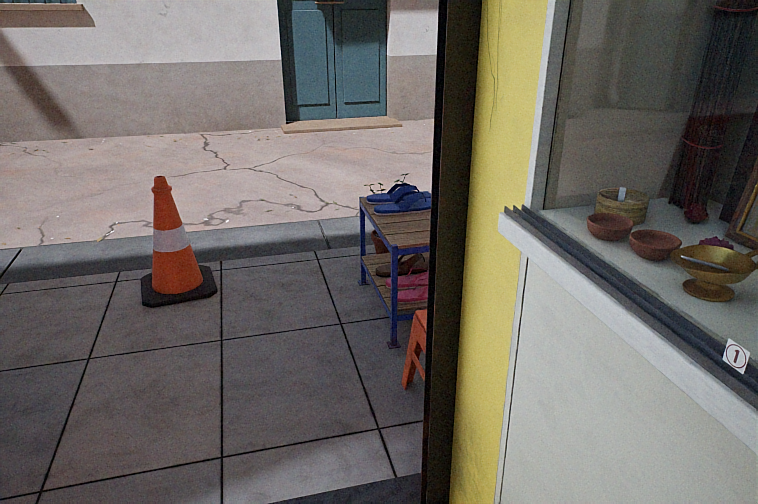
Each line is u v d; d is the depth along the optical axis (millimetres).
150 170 4103
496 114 871
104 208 3402
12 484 1526
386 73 5492
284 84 5289
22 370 1973
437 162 1014
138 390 1868
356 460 1585
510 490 973
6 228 3127
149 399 1827
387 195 2319
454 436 1236
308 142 4826
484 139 923
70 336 2160
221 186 3770
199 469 1562
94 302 2391
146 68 4854
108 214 3313
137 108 4964
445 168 979
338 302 2376
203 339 2133
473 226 1005
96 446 1645
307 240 2965
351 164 4223
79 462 1591
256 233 3053
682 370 489
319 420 1731
